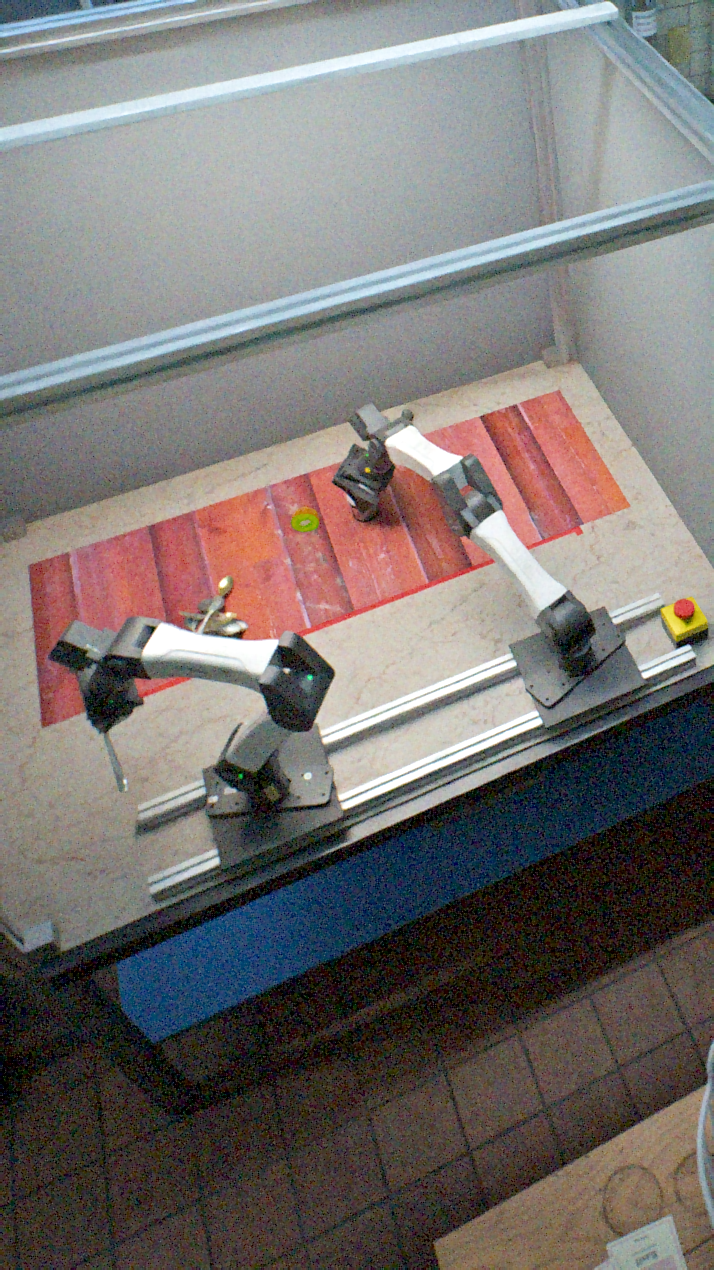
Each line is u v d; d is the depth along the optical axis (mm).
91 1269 2065
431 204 2380
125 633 1632
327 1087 2284
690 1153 1437
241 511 2417
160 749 2004
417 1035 2355
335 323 1296
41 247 2058
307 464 2522
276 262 2294
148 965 2234
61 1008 1853
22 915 1790
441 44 1733
